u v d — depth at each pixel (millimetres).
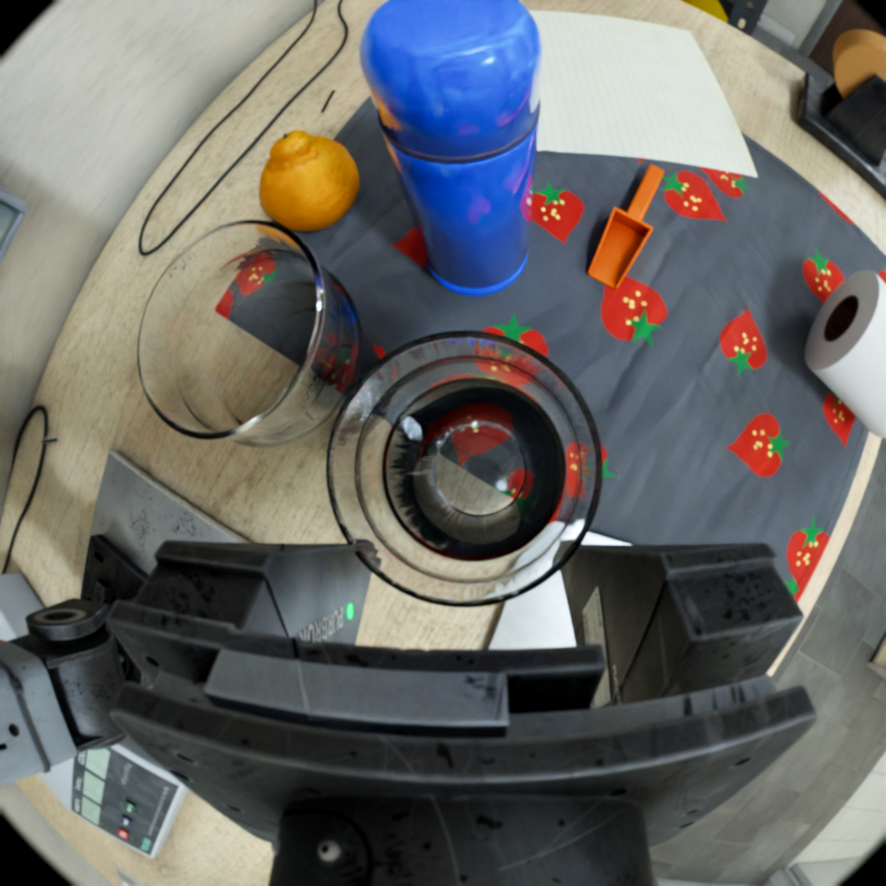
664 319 287
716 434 279
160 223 332
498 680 54
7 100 138
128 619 58
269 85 336
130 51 217
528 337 294
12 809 279
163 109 303
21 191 214
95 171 281
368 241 309
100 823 243
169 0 204
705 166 292
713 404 281
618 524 281
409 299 303
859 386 215
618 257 291
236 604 69
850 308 234
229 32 294
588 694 58
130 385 321
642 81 302
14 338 288
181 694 53
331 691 52
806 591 263
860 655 1021
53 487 325
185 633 58
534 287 297
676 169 294
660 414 283
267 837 71
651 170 283
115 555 288
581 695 59
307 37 340
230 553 77
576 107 304
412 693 52
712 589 70
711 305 285
